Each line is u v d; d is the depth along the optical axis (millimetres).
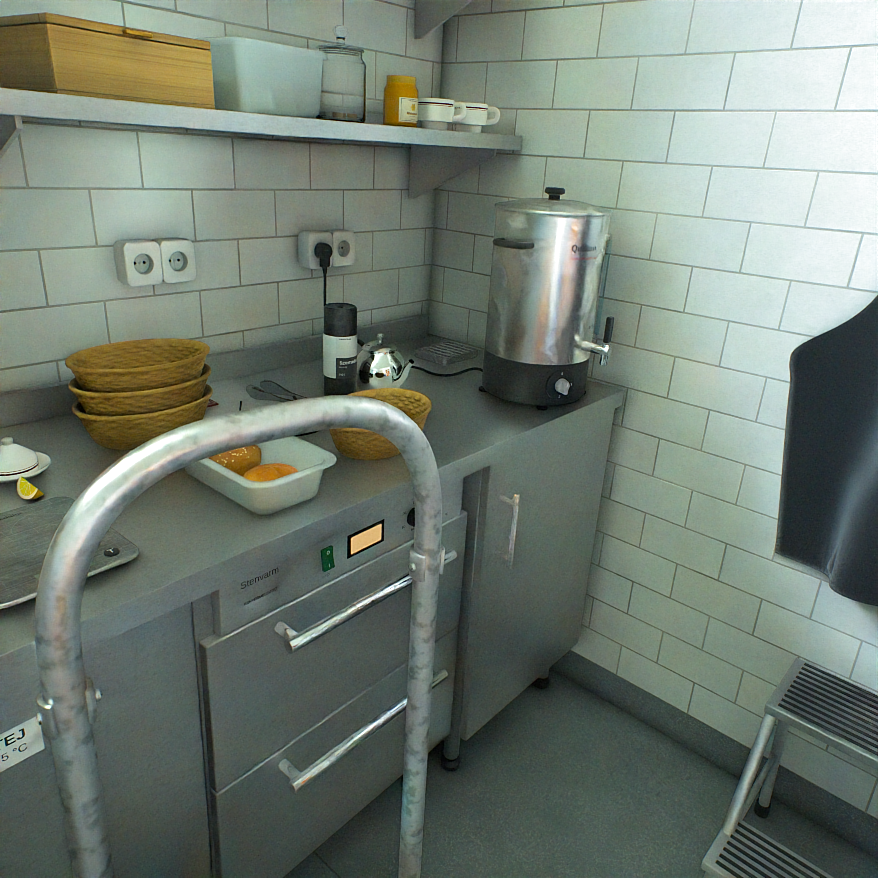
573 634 1948
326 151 1651
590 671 2020
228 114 1129
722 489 1627
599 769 1788
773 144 1389
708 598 1720
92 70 1012
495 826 1624
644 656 1885
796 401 1471
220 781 1118
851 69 1283
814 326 1420
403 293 1978
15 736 832
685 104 1475
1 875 874
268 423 618
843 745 1288
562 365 1510
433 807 1659
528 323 1476
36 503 1004
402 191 1865
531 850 1575
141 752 977
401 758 1514
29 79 1030
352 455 1234
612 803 1699
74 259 1309
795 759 1681
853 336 1359
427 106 1556
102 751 929
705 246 1518
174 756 1023
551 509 1631
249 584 1042
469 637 1544
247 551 954
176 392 1221
